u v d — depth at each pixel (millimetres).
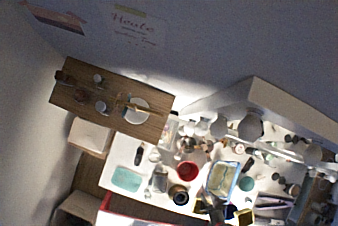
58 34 498
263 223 1162
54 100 704
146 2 245
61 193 1448
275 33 206
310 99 323
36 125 761
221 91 479
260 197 1156
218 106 463
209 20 238
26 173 764
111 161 1098
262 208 1133
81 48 568
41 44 592
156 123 739
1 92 465
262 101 331
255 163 1185
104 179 1085
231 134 906
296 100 339
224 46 287
